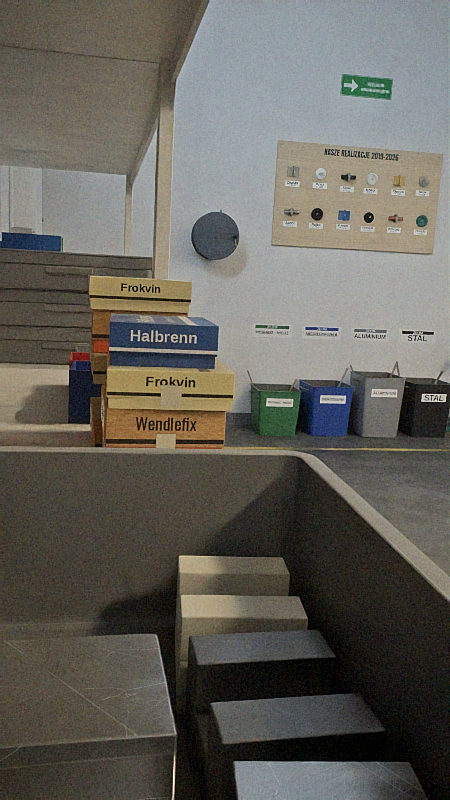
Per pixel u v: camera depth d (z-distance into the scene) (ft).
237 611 1.133
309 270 18.355
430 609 0.832
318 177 17.871
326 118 17.748
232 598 1.178
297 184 17.856
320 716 0.873
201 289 17.983
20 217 13.178
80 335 5.267
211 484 1.398
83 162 9.363
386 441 17.721
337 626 1.158
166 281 2.590
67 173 16.976
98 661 0.689
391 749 0.936
